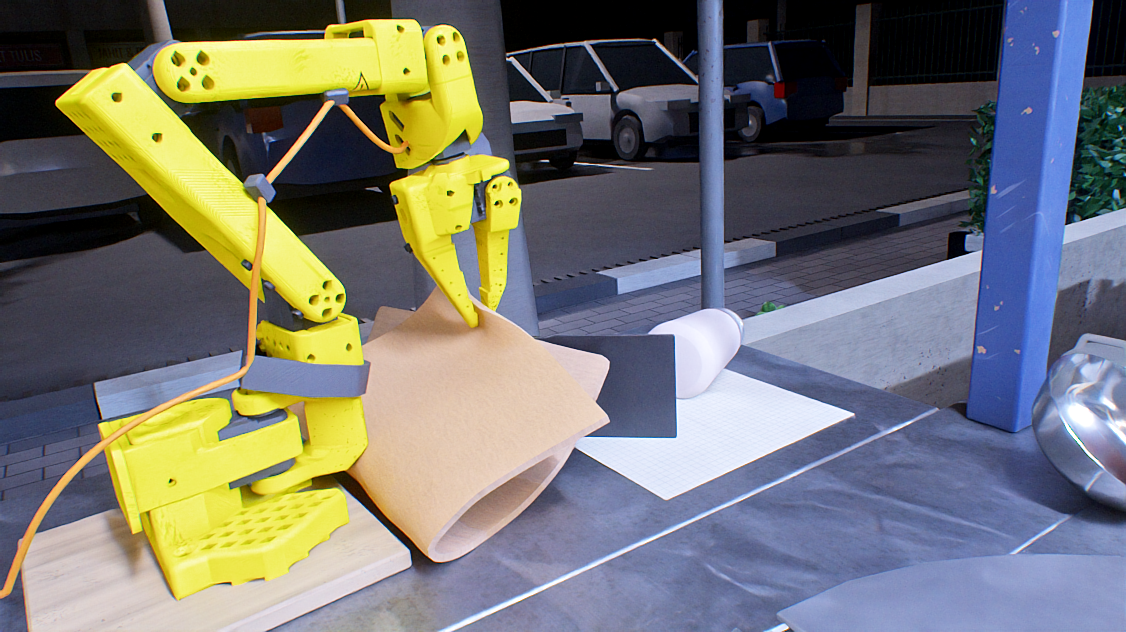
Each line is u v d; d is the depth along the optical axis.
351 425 0.417
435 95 0.416
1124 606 0.252
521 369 0.430
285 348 0.394
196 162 0.334
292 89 0.354
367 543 0.386
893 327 1.854
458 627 0.340
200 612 0.342
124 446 0.349
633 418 0.499
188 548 0.362
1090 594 0.259
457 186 0.434
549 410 0.388
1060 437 0.379
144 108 0.317
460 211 0.439
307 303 0.373
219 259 0.395
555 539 0.398
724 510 0.414
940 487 0.422
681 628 0.328
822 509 0.408
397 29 0.395
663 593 0.351
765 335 1.628
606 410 0.501
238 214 0.344
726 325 0.586
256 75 0.340
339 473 0.484
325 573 0.364
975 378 0.486
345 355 0.398
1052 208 0.439
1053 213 0.440
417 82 0.401
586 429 0.367
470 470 0.370
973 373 0.486
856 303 1.802
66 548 0.401
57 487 0.332
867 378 1.841
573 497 0.437
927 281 1.940
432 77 0.411
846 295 1.870
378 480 0.409
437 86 0.412
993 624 0.248
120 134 0.314
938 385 2.018
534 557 0.384
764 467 0.456
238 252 0.353
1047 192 0.432
